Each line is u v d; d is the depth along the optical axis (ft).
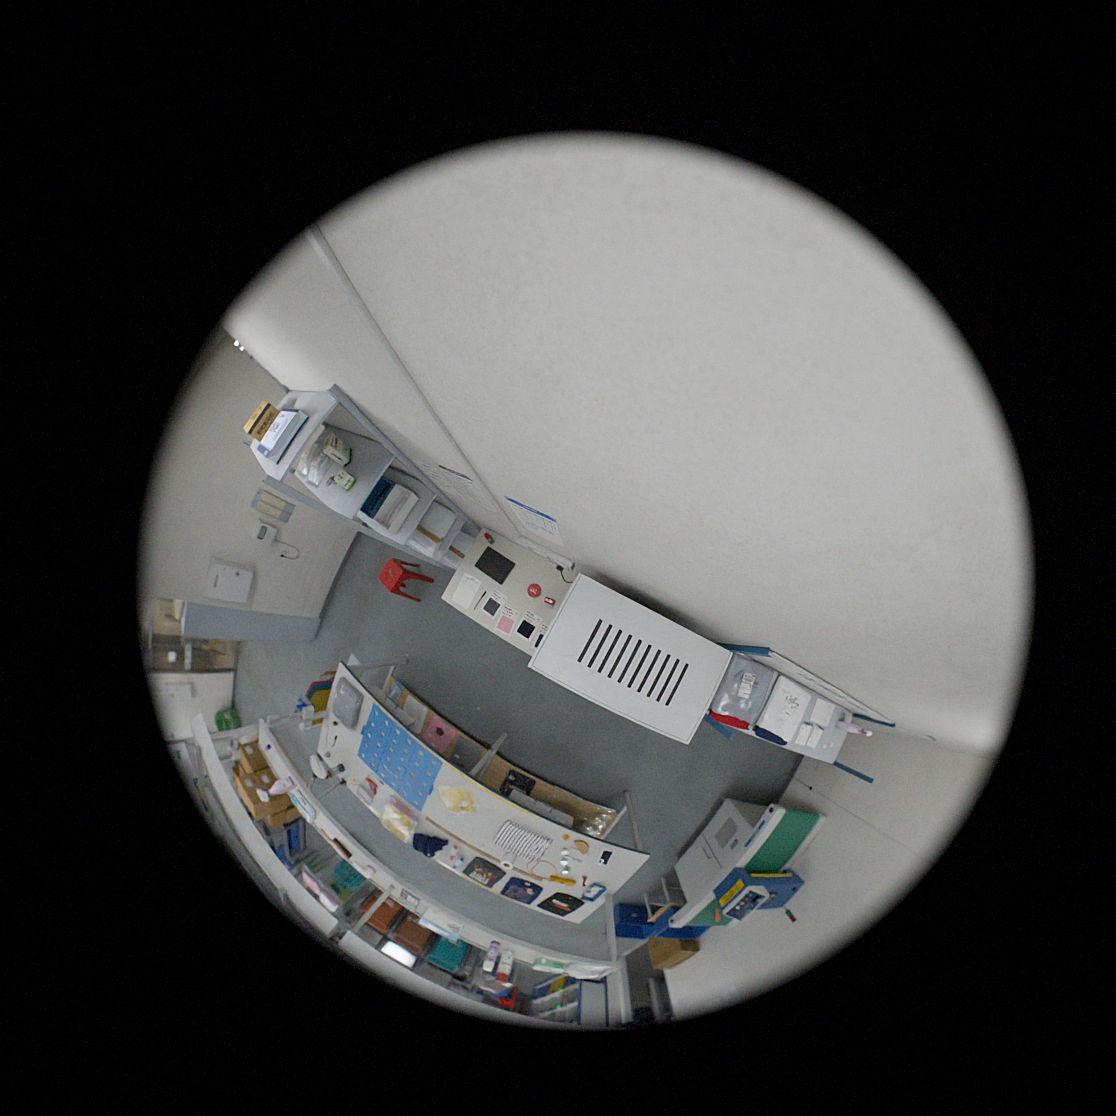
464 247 0.311
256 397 2.093
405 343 0.789
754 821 4.382
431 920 1.293
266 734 2.010
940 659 0.624
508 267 0.386
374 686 4.800
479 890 5.065
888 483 0.409
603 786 6.262
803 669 2.557
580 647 2.836
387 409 1.625
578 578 3.000
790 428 0.529
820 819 3.469
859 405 0.322
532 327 0.604
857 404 0.324
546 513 2.439
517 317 0.574
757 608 1.858
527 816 3.765
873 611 0.891
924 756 1.857
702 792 6.071
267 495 3.699
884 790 2.413
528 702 6.863
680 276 0.306
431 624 7.370
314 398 1.594
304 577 6.090
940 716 0.952
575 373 0.754
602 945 4.131
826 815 3.499
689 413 0.705
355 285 0.390
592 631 2.870
